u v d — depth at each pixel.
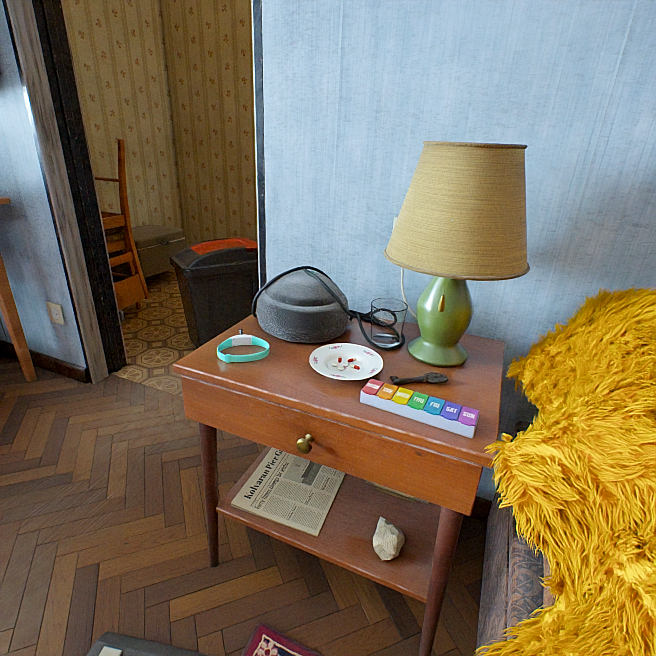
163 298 2.678
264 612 0.937
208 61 2.821
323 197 1.037
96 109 2.547
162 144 3.072
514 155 0.638
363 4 0.849
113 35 2.552
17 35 1.242
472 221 0.646
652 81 0.718
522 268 0.695
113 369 1.837
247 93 2.793
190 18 2.762
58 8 1.336
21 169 1.445
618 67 0.729
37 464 1.321
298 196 1.063
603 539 0.415
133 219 2.967
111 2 2.499
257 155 1.066
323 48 0.910
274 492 0.992
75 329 1.662
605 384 0.467
